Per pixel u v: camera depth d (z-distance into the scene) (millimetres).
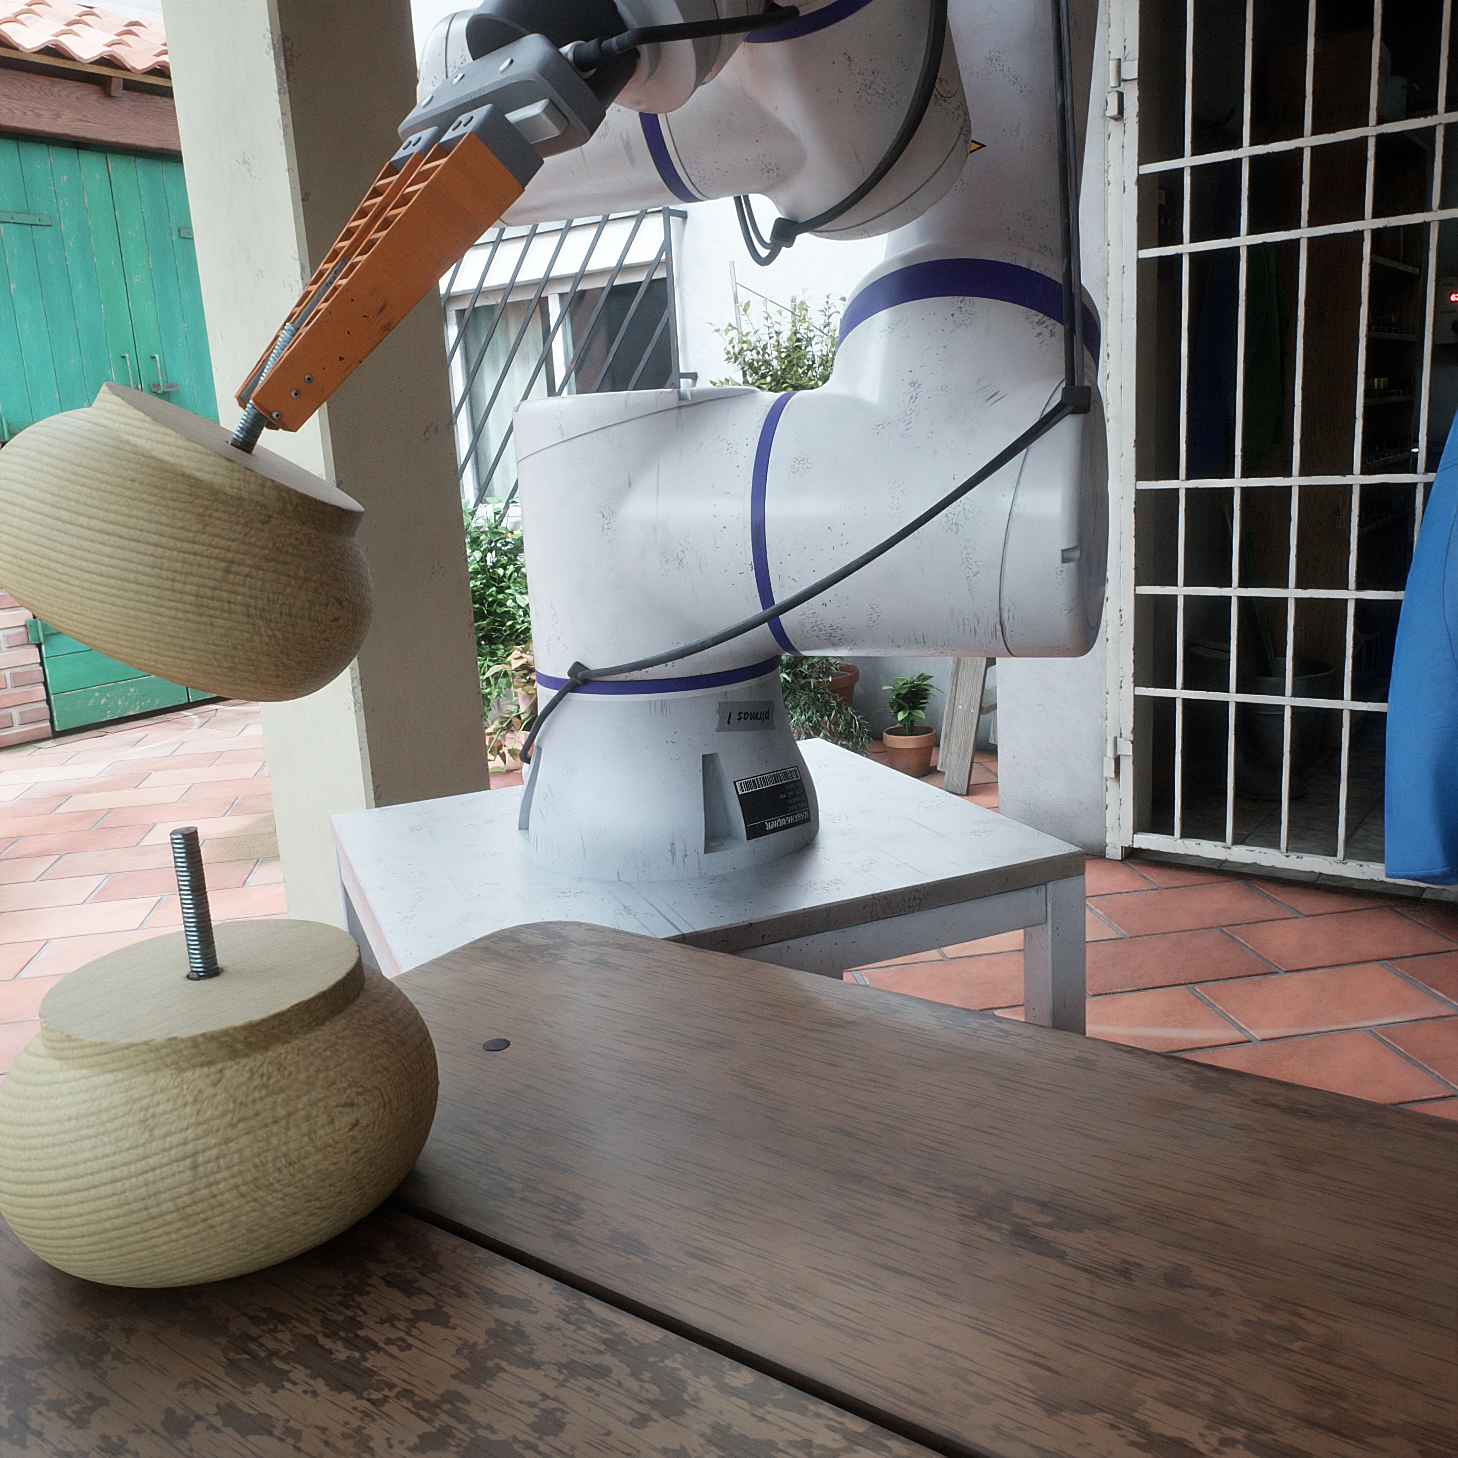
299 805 1560
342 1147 360
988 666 3686
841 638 753
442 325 1510
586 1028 504
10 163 4757
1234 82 3532
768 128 573
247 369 1447
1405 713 2462
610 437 751
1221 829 3164
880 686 4213
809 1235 367
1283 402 3499
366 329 431
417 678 1521
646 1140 422
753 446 736
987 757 3951
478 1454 296
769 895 749
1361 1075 1993
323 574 420
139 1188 339
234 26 1343
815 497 714
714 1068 466
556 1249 368
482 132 422
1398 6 4537
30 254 4837
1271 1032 2145
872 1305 337
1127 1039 2149
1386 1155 389
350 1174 362
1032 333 723
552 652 805
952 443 691
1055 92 733
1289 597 2641
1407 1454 280
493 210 433
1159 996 2297
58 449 394
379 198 458
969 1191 383
